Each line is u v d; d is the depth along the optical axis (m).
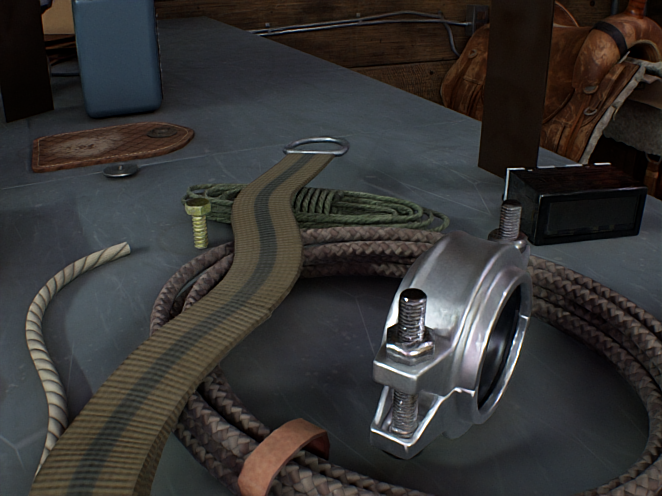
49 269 0.425
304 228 0.458
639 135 1.953
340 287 0.404
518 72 0.531
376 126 0.731
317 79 0.964
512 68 0.536
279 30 1.931
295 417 0.296
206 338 0.286
